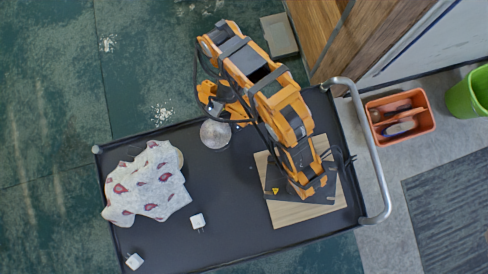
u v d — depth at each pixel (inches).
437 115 74.00
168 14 77.94
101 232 69.14
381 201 70.60
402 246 68.84
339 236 69.34
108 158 38.58
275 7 78.31
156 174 33.77
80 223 69.39
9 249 67.92
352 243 69.07
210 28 77.27
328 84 37.71
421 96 70.63
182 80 75.06
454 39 50.44
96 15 78.05
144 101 74.21
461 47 57.38
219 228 37.31
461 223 69.27
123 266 36.34
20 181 70.81
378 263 68.24
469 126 73.59
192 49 76.35
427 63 63.69
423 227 69.32
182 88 74.74
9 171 71.18
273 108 22.04
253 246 36.98
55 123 73.28
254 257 36.51
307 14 64.15
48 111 73.78
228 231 37.26
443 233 69.02
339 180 37.87
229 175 38.34
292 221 37.05
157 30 77.20
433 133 73.24
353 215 37.58
